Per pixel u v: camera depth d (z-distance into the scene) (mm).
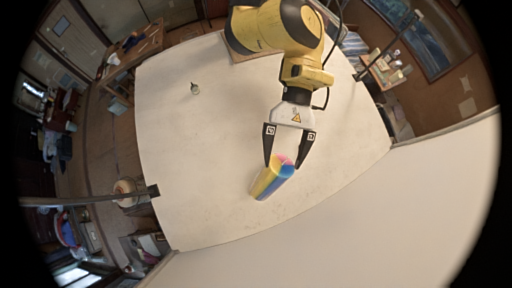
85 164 1253
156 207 524
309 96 269
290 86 268
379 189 378
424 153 326
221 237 517
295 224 480
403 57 1046
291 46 207
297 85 260
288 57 254
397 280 67
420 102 1036
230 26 225
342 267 176
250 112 656
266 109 664
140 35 994
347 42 1303
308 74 201
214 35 775
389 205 264
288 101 280
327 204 520
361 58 964
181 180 566
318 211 500
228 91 677
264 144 301
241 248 430
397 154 526
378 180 442
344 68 772
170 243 485
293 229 447
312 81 216
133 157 1378
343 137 655
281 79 272
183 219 524
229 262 349
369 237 212
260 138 630
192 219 528
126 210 830
